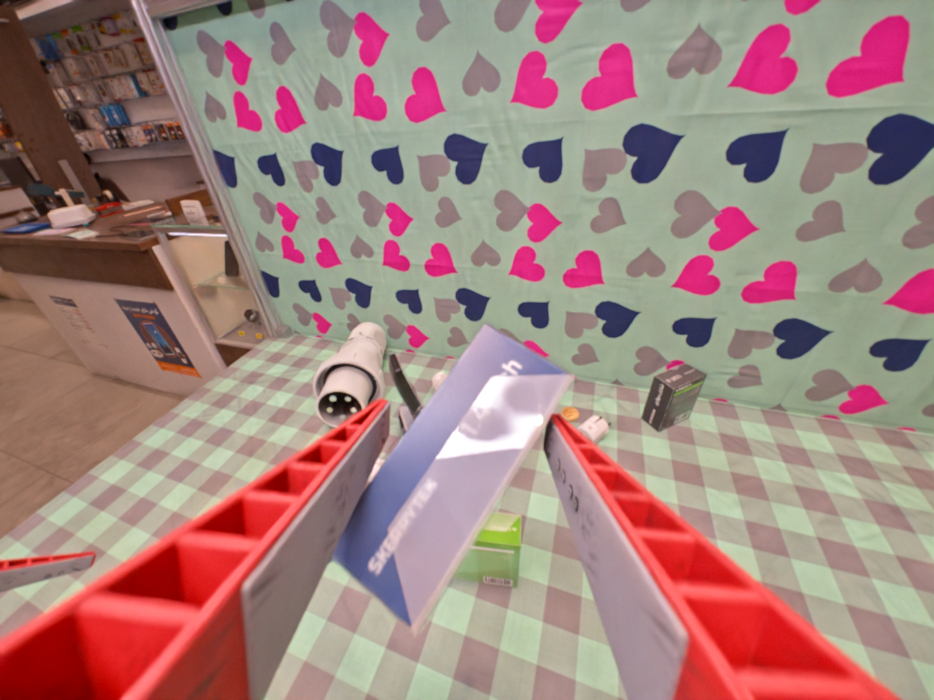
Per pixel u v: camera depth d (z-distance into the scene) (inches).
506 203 23.42
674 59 16.92
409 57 20.67
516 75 19.42
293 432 26.65
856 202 17.43
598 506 3.03
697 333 23.79
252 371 33.47
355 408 24.45
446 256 27.10
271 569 2.16
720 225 20.00
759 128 17.22
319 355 34.81
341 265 31.09
